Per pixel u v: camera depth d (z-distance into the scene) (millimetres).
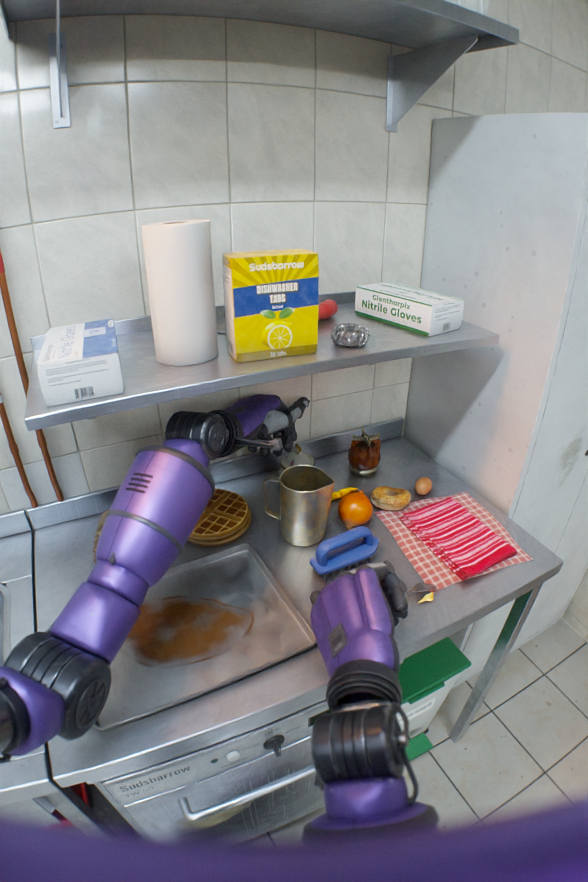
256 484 1222
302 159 929
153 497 678
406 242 1140
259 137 869
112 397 668
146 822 764
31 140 696
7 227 754
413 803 410
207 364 776
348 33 805
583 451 1156
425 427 1349
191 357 767
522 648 1742
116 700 688
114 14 630
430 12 593
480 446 1157
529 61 1003
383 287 1016
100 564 644
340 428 1342
